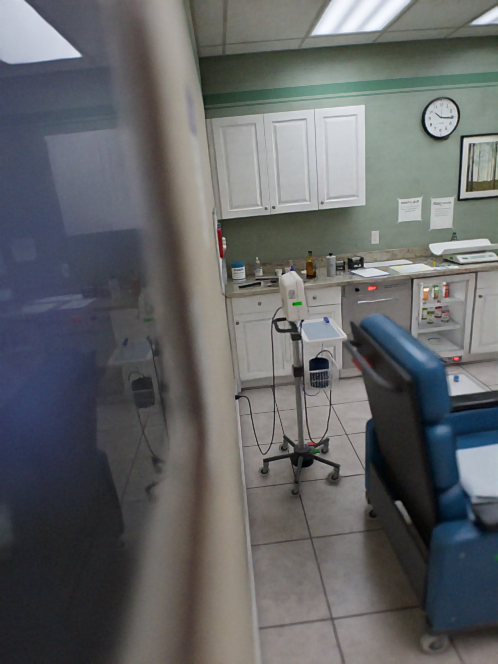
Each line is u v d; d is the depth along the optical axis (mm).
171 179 329
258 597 1810
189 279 360
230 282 3672
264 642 1623
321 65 3377
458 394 2086
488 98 3536
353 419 3083
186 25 1519
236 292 3309
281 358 3568
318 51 3342
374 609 1706
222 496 765
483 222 3896
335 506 2280
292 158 3301
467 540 1291
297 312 2105
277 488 2462
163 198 327
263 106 3453
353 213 3793
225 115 3458
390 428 1594
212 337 1017
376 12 2705
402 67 3418
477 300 3499
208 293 1054
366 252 3899
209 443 383
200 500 305
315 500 2338
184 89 972
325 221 3802
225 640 532
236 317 3412
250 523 2223
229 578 710
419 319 3471
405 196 3772
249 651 1083
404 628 1618
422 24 2990
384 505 1834
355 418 3093
